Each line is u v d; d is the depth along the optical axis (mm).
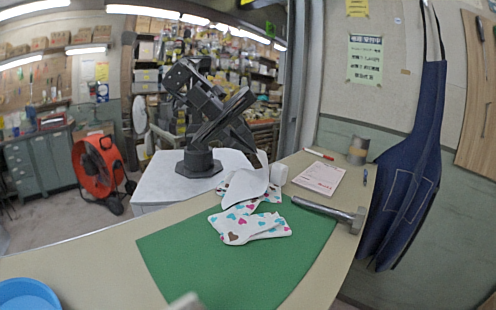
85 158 1178
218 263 189
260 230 235
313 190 370
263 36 2006
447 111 314
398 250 425
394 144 497
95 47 1423
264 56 3674
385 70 463
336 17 529
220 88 366
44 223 815
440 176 354
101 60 1706
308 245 222
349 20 496
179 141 1346
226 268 183
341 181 422
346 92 598
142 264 166
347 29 516
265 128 2162
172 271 166
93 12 1294
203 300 137
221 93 354
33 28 640
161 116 1586
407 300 404
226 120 301
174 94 273
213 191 356
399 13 340
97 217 1205
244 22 1607
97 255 152
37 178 1013
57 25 950
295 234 245
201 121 648
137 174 2133
